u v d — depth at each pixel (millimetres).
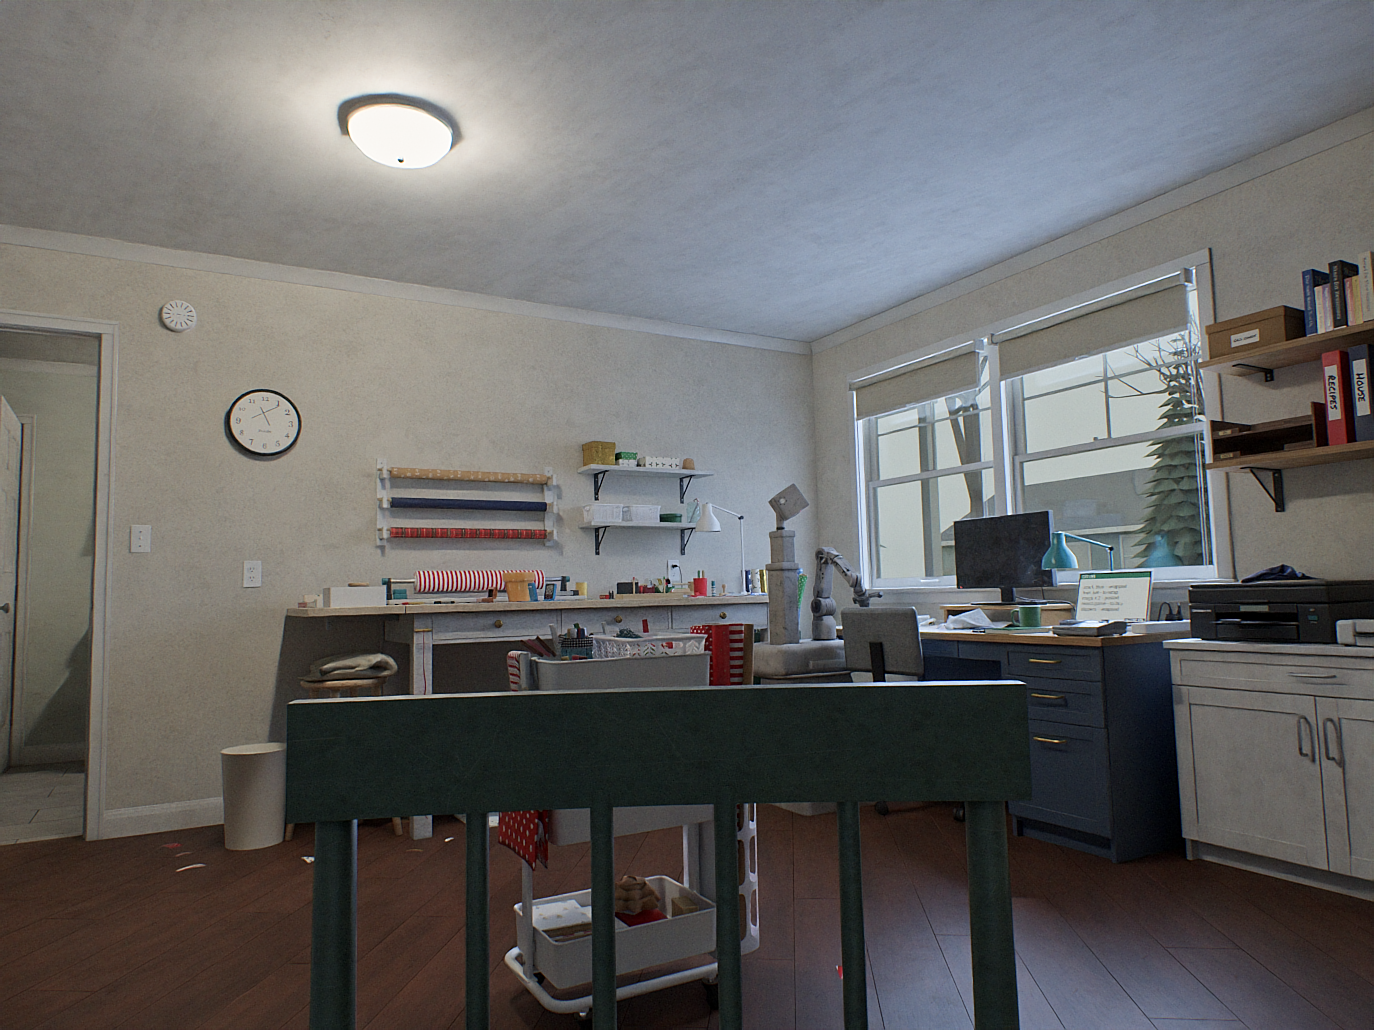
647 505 4707
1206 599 2979
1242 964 2134
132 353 3747
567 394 4708
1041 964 2161
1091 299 3816
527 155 3078
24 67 2510
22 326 3568
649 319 4923
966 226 3772
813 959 2222
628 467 4648
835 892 2713
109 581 3626
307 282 4104
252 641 3878
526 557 4522
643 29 2408
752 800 502
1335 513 3006
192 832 3619
